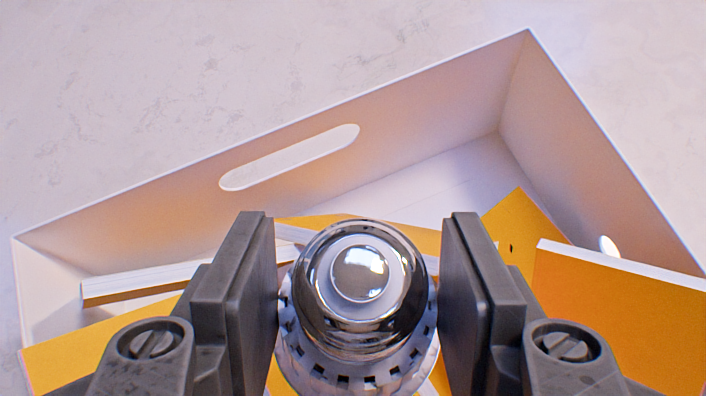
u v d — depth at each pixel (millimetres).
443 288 114
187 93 459
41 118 465
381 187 400
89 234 311
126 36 494
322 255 95
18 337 386
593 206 313
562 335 76
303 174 350
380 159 375
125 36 494
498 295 81
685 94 408
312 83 449
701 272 240
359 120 319
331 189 387
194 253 390
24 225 423
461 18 461
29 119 466
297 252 307
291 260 305
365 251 90
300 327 113
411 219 387
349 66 452
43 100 473
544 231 328
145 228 331
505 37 303
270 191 353
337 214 378
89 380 74
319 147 423
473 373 85
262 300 103
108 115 459
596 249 331
